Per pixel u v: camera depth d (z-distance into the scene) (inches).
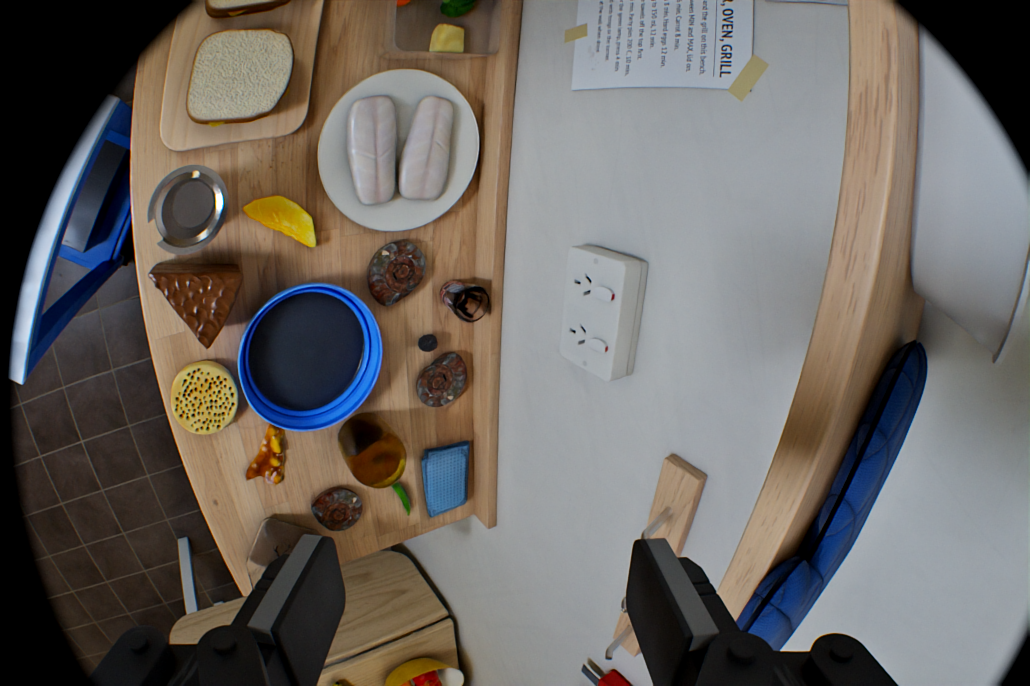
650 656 3.57
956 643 8.98
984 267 4.21
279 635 2.66
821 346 5.50
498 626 37.53
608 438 20.67
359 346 22.36
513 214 22.01
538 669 33.61
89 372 35.01
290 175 16.63
